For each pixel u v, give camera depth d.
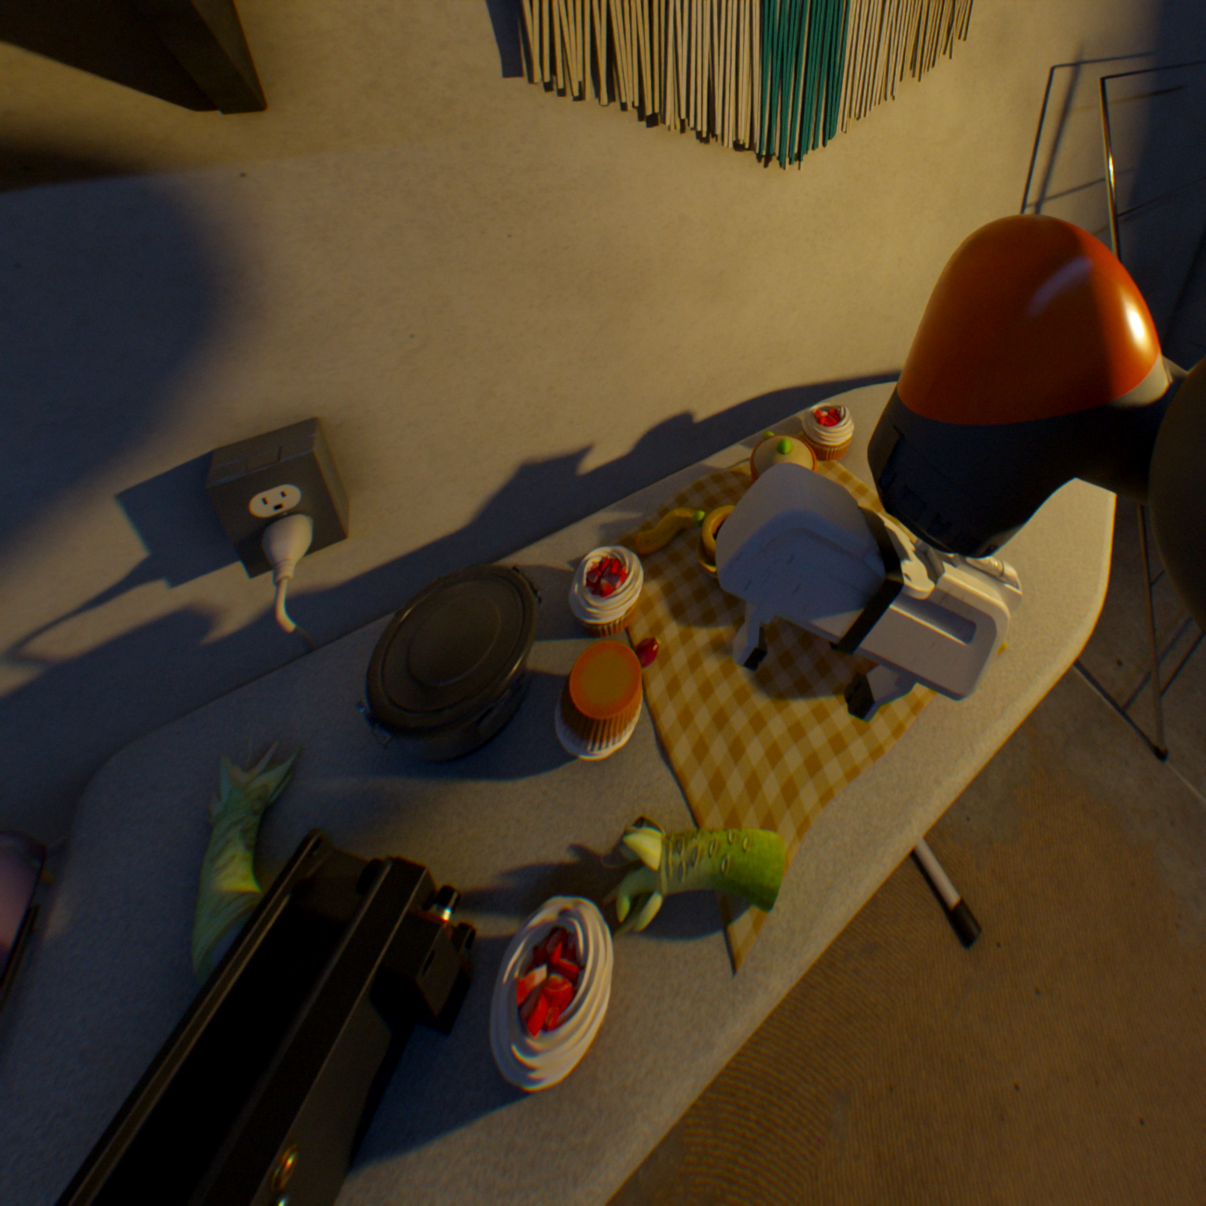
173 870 0.378
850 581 0.350
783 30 0.651
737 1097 0.776
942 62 0.872
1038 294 0.306
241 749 0.436
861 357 1.024
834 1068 0.799
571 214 0.615
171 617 0.529
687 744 0.447
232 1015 0.281
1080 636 0.532
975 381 0.316
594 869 0.385
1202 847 1.014
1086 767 1.110
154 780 0.418
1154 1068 0.808
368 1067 0.292
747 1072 0.794
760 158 0.736
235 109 0.418
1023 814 1.045
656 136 0.641
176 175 0.426
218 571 0.538
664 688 0.481
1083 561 0.597
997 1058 0.811
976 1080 0.794
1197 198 1.768
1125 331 0.303
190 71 0.366
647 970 0.348
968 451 0.315
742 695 0.477
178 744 0.437
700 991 0.341
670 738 0.449
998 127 1.018
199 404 0.484
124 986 0.336
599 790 0.421
